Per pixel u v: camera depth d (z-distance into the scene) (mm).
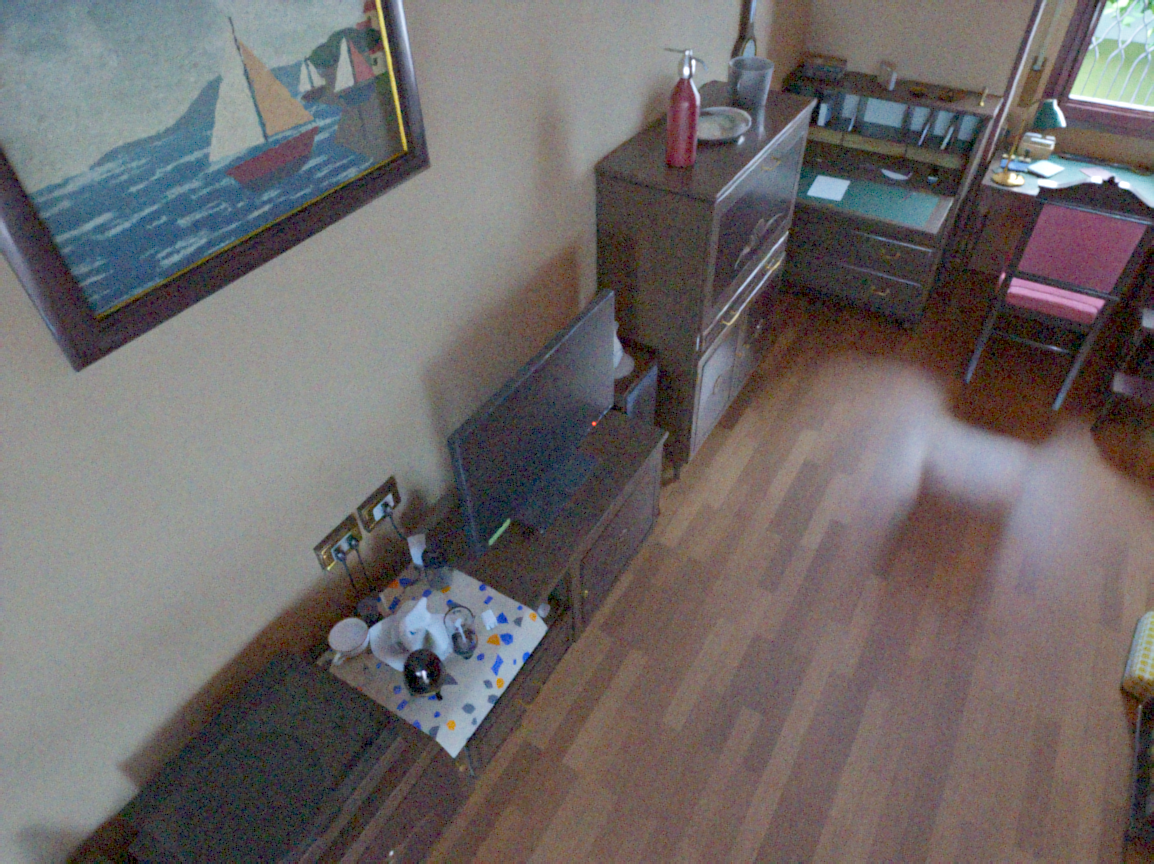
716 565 2832
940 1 3394
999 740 2337
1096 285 3095
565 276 2486
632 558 2650
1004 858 2096
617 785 2251
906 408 3464
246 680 1810
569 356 2073
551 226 2302
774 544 2901
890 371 3661
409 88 1563
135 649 1494
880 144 3689
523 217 2154
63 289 1112
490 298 2150
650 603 2713
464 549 2127
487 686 1838
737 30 3013
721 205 2309
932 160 3609
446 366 2078
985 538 2911
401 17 1481
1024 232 3094
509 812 2198
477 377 2234
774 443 3306
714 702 2437
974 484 3117
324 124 1445
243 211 1358
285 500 1714
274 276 1474
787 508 3033
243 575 1681
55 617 1320
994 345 3803
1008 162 3457
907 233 3576
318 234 1533
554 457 2217
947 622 2643
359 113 1508
